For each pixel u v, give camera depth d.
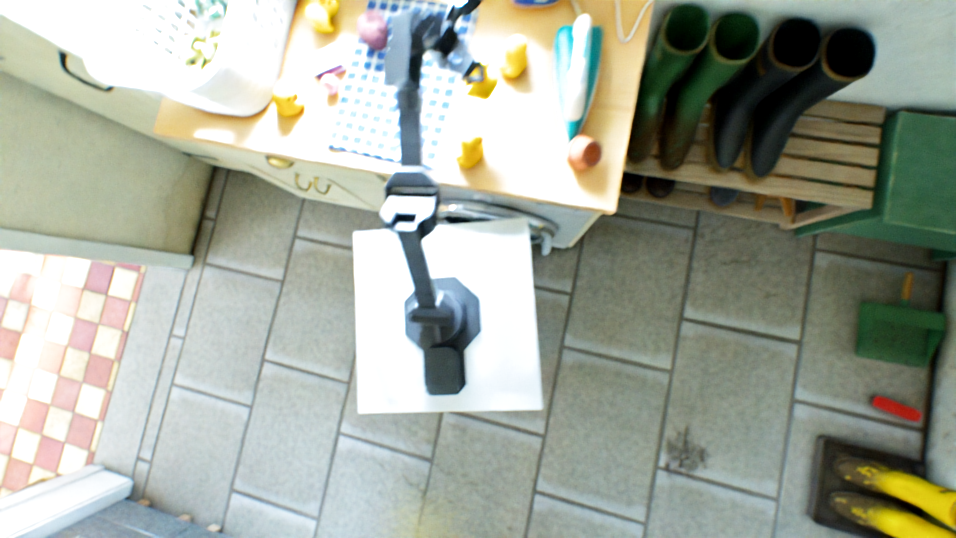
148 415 2.061
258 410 1.972
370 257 1.120
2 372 2.220
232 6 0.875
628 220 1.811
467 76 0.748
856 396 1.603
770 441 1.630
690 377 1.701
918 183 1.253
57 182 1.475
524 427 1.778
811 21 1.047
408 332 1.070
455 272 1.079
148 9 1.105
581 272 1.816
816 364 1.636
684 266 1.754
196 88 0.871
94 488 1.903
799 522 1.584
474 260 1.075
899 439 1.565
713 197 1.652
